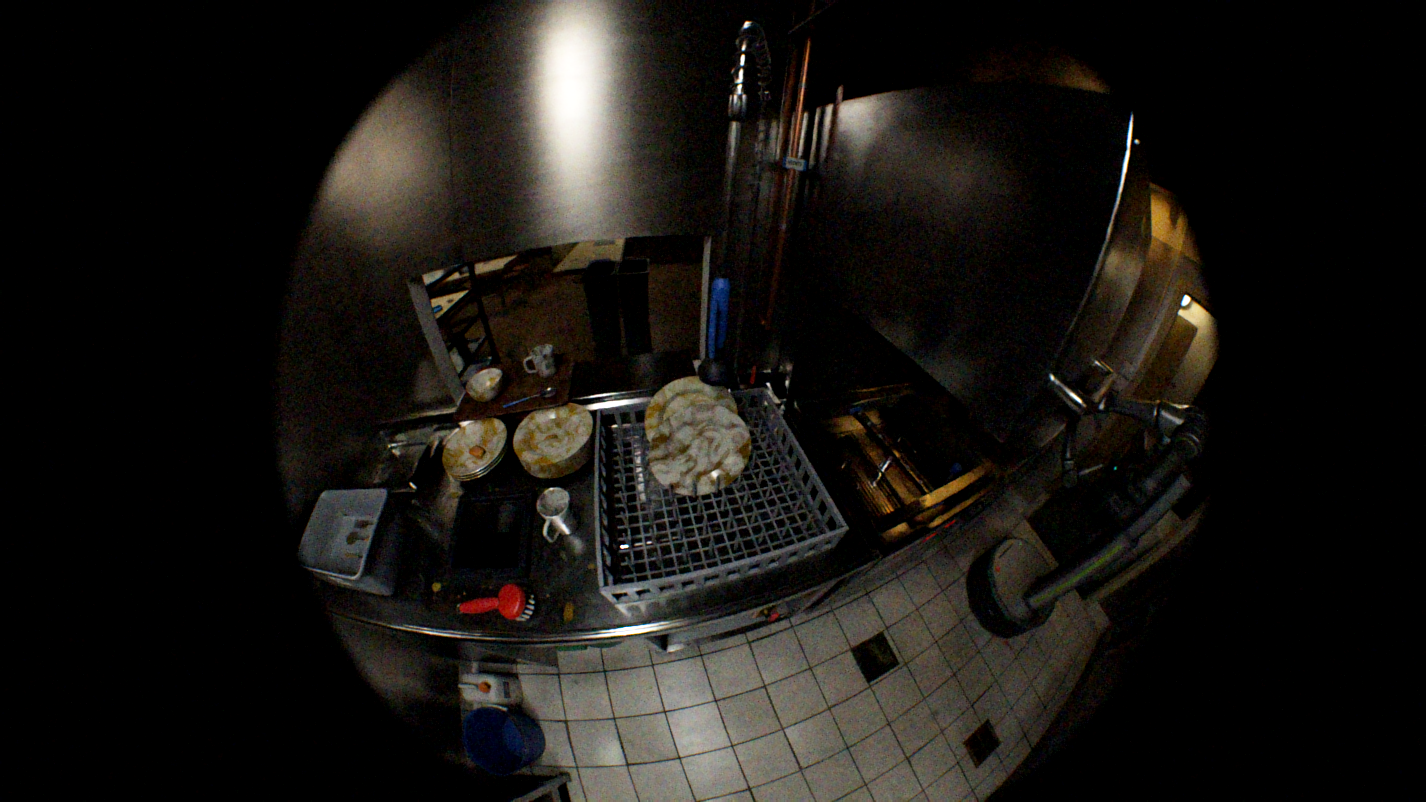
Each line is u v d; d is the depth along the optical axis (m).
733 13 0.351
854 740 0.693
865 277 0.568
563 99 0.393
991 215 0.285
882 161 0.438
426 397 0.663
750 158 0.630
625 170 0.561
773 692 0.893
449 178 0.381
